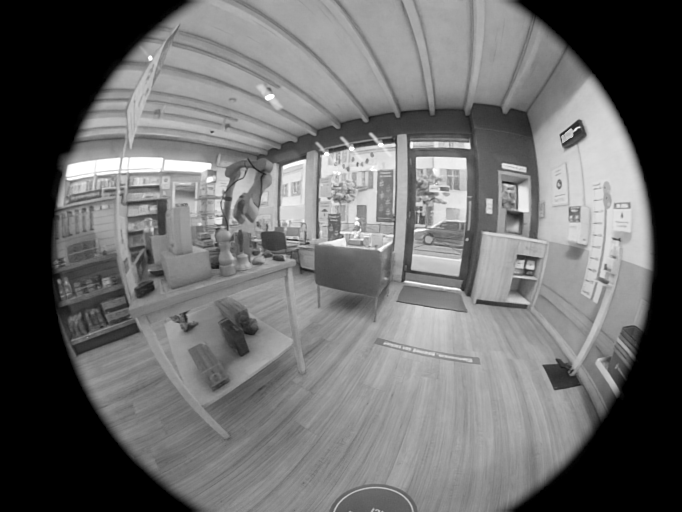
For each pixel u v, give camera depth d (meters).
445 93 1.451
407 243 2.546
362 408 0.688
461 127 1.790
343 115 2.379
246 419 0.505
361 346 1.226
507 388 0.590
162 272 0.412
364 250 1.467
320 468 0.336
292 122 2.331
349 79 1.461
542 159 1.076
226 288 0.488
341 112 2.282
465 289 2.185
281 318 1.543
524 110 1.041
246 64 0.842
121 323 0.501
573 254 0.721
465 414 0.537
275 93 1.591
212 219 1.721
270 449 0.382
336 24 0.592
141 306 0.206
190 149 2.199
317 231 3.463
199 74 0.701
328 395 0.769
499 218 1.691
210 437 0.312
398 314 1.709
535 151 1.183
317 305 1.870
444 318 1.573
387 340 1.294
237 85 1.197
